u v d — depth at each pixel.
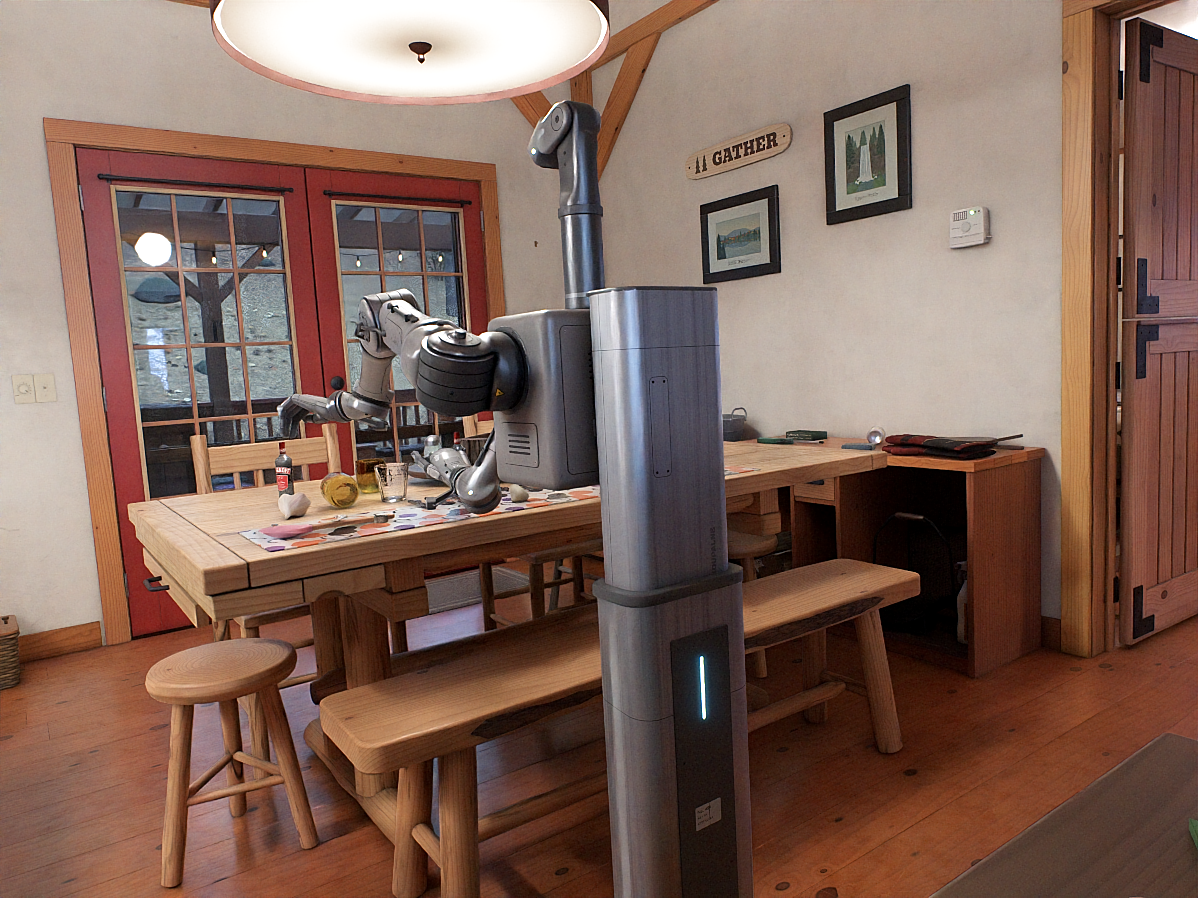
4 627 3.108
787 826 1.890
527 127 4.550
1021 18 2.750
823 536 3.315
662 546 1.075
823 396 3.581
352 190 4.017
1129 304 2.733
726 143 3.862
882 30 3.169
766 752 2.246
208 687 1.739
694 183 4.088
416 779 1.661
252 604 1.452
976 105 2.904
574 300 1.204
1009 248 2.863
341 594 1.543
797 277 3.628
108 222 3.442
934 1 2.988
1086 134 2.609
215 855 1.901
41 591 3.376
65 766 2.397
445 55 2.045
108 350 3.466
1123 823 0.525
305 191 3.890
